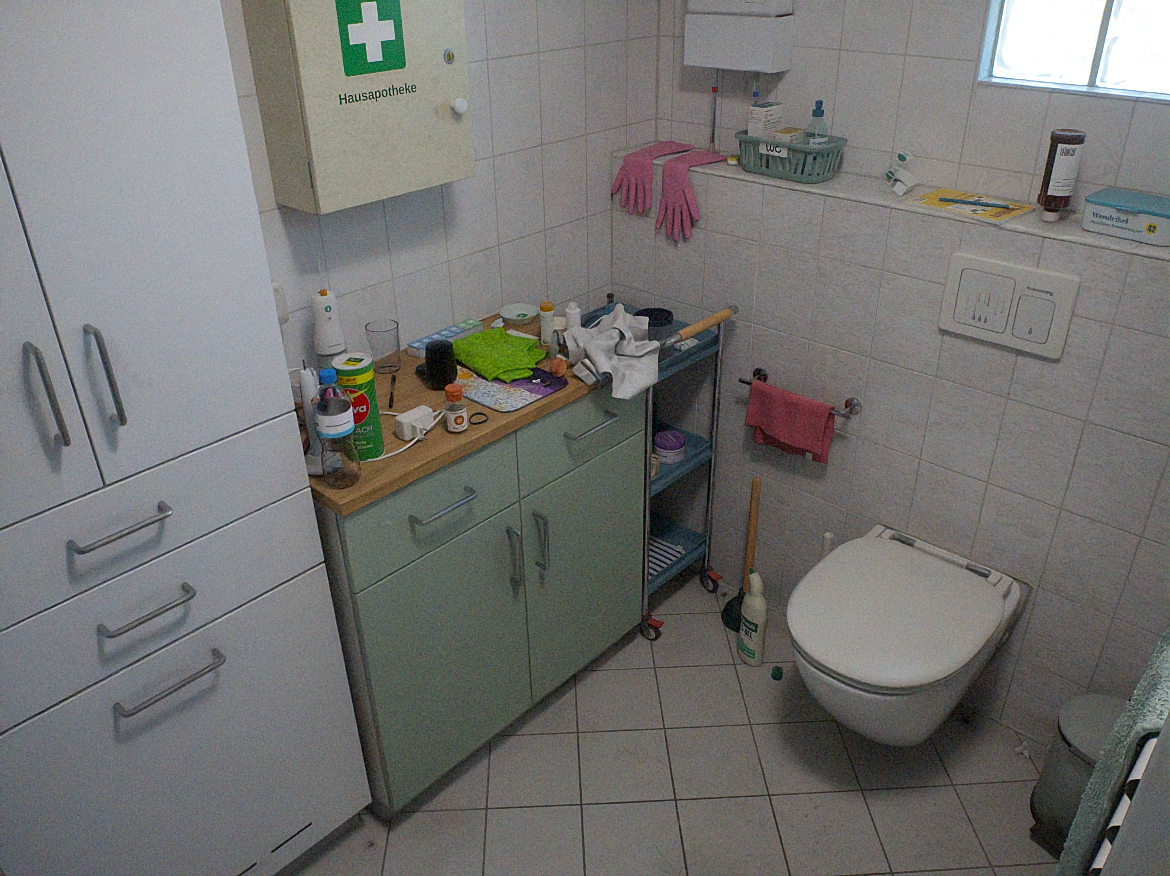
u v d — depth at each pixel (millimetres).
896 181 2015
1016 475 1897
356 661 1687
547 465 1858
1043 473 1856
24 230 1069
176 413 1279
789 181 2032
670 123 2374
